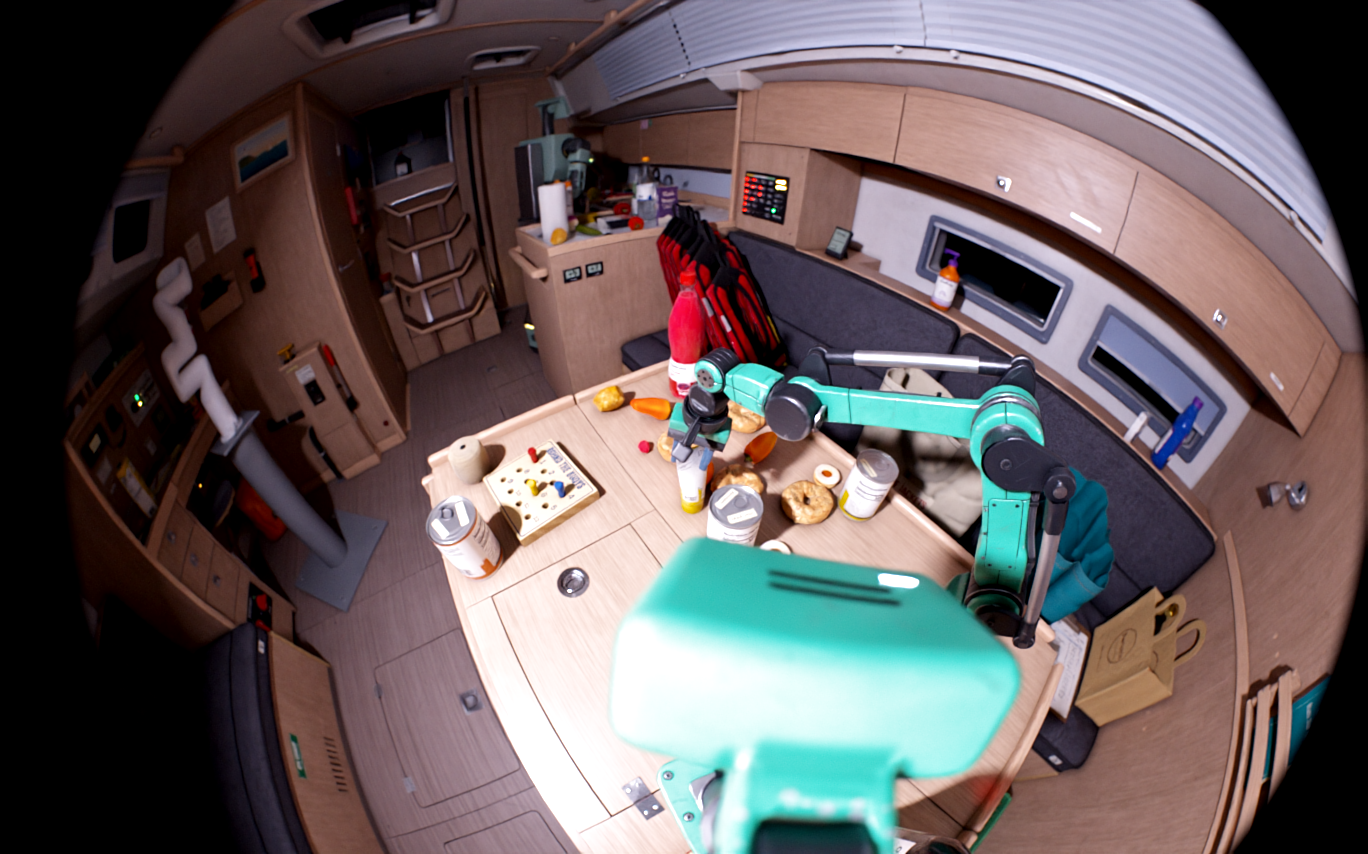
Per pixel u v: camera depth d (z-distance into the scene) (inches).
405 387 77.23
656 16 33.70
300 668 22.63
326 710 22.96
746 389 14.77
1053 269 33.43
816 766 2.08
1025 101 17.04
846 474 27.94
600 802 11.66
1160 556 20.34
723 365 15.19
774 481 27.03
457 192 79.66
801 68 32.13
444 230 79.27
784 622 2.62
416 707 30.72
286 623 28.84
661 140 74.39
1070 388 31.70
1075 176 18.26
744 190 54.69
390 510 52.11
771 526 24.17
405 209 71.42
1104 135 12.86
